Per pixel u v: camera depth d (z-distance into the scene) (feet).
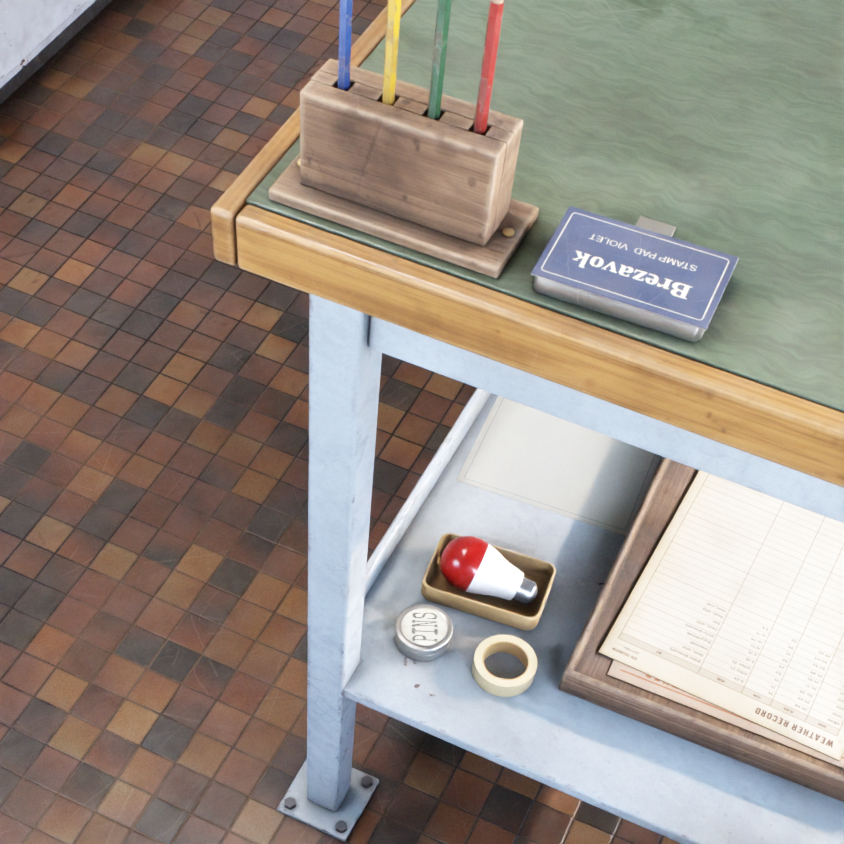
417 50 2.780
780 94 2.727
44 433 5.993
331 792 4.836
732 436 2.352
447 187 2.344
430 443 6.013
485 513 4.539
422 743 5.179
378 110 2.301
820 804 3.970
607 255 2.382
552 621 4.304
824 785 3.942
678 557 4.408
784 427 2.281
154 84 7.390
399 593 4.350
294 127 2.636
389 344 2.825
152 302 6.461
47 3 7.030
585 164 2.592
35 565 5.597
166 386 6.165
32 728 5.175
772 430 2.298
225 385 6.177
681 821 3.929
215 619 5.470
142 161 7.031
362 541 3.568
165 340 6.325
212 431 6.022
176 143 7.118
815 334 2.353
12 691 5.263
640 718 4.085
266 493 5.835
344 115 2.322
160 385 6.167
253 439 6.002
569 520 4.531
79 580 5.560
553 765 4.020
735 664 4.187
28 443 5.959
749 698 4.120
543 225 2.493
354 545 3.506
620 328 2.350
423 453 5.980
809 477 2.576
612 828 5.001
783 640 4.240
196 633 5.431
